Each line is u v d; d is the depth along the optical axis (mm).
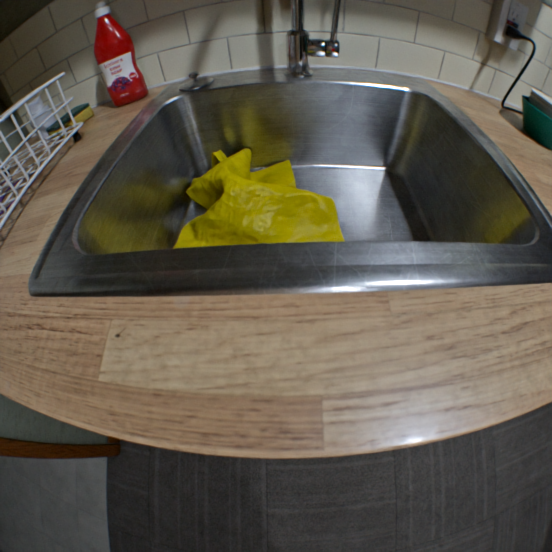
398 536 626
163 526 662
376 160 467
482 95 388
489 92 387
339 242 165
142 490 737
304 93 360
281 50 376
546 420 754
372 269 152
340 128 414
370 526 665
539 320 130
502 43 253
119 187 254
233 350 133
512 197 208
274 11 305
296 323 140
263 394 121
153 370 128
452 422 107
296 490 762
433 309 141
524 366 116
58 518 575
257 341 136
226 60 387
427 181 385
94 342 136
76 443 604
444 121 310
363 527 666
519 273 146
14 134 383
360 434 109
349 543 634
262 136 428
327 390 121
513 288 145
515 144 265
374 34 334
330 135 427
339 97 364
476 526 577
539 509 516
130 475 766
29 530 471
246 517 706
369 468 789
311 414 115
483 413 106
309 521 695
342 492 749
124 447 828
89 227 210
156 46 336
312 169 480
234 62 393
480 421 105
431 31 304
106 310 147
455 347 128
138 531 633
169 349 134
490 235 251
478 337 129
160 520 675
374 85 342
